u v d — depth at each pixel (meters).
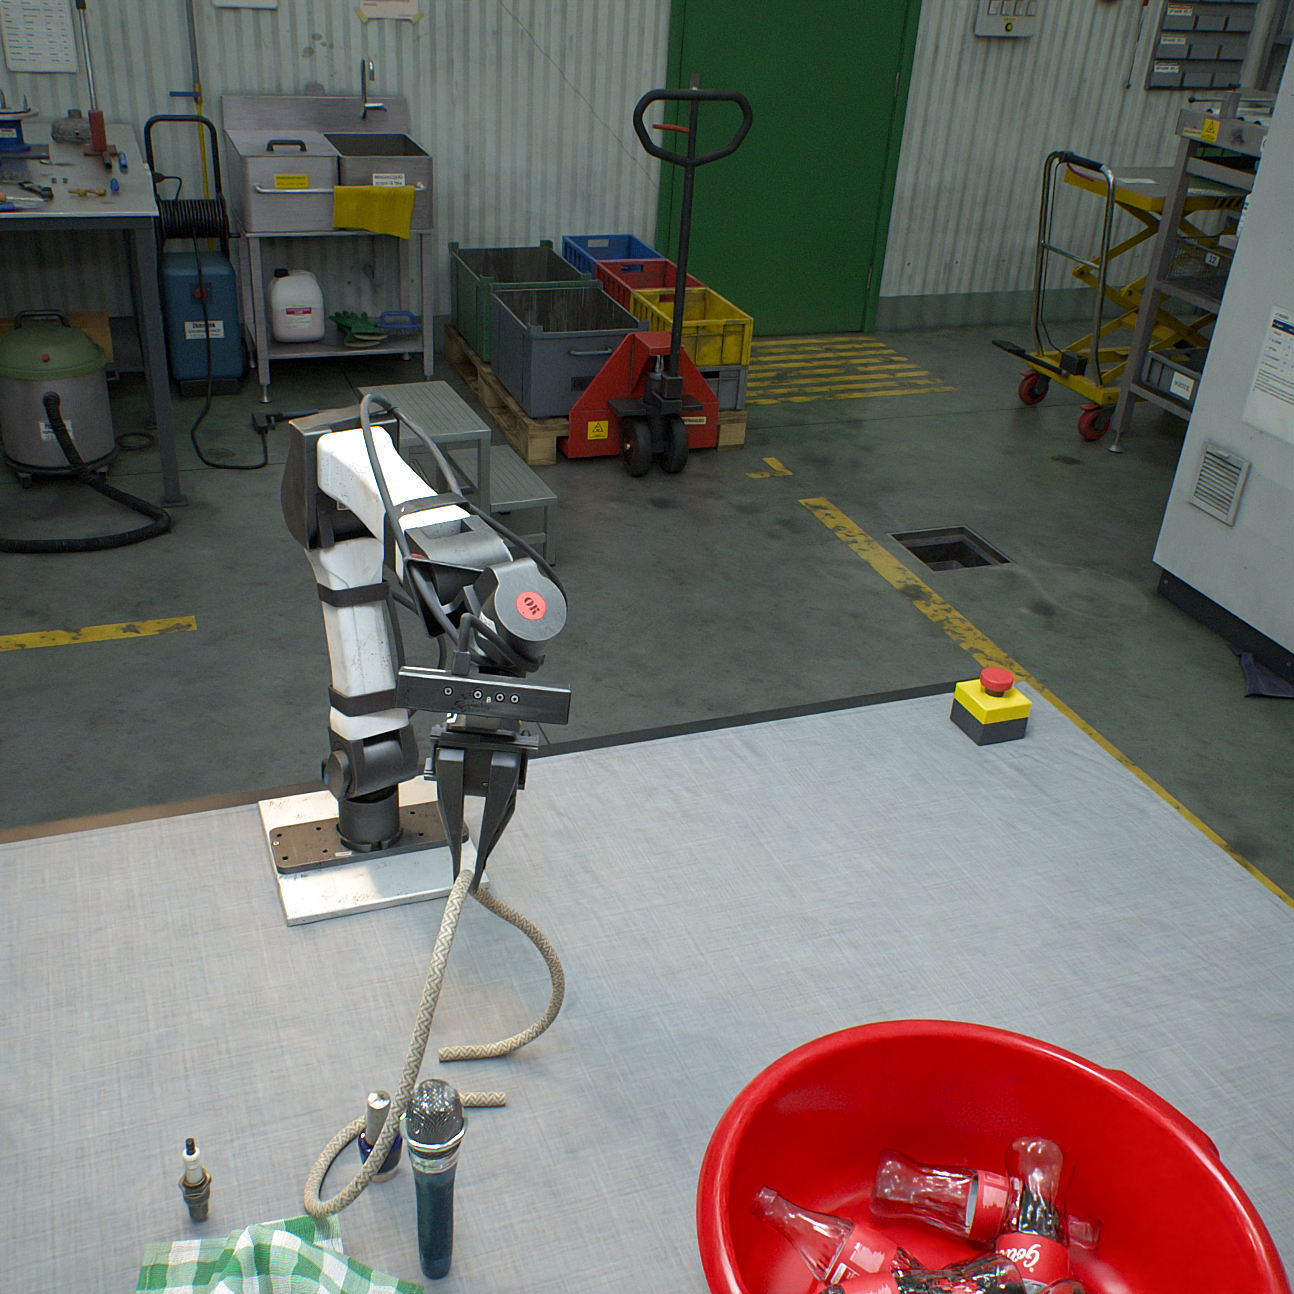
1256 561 3.753
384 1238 1.074
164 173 5.066
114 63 4.846
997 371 5.997
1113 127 6.332
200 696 3.357
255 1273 0.997
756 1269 1.059
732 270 6.017
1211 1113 1.237
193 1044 1.233
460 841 1.062
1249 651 3.863
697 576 4.090
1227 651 3.883
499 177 5.487
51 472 4.275
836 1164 1.130
